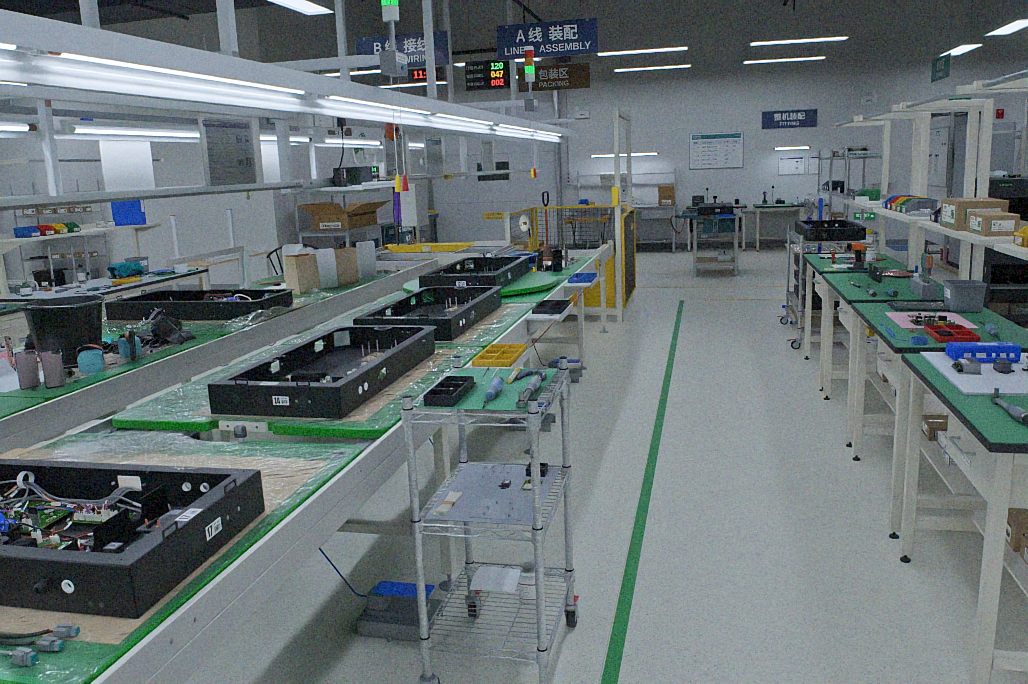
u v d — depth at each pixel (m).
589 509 3.679
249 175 2.921
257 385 2.500
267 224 11.201
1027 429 2.098
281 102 2.619
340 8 5.565
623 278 7.874
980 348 2.742
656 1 13.720
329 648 2.672
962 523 2.974
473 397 2.263
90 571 1.358
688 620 2.746
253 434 4.971
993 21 12.614
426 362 3.139
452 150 14.995
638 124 14.211
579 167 14.601
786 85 13.525
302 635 2.755
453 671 2.522
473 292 4.424
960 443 2.369
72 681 1.197
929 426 3.778
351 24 13.473
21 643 1.283
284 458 2.130
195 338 3.815
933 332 3.178
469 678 2.483
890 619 2.684
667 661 2.523
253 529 1.710
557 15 14.141
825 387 5.139
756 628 2.677
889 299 4.075
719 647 2.582
